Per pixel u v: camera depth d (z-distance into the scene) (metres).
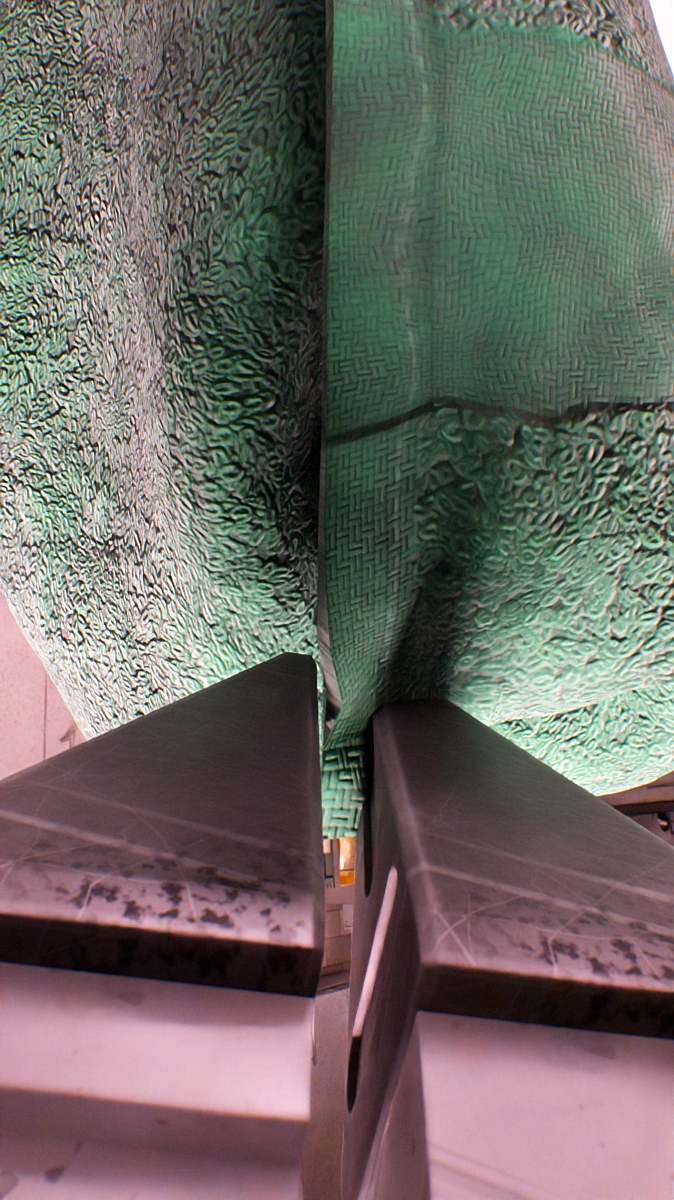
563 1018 0.060
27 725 2.244
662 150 0.102
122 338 0.132
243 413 0.108
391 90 0.090
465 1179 0.050
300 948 0.057
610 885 0.069
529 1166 0.051
